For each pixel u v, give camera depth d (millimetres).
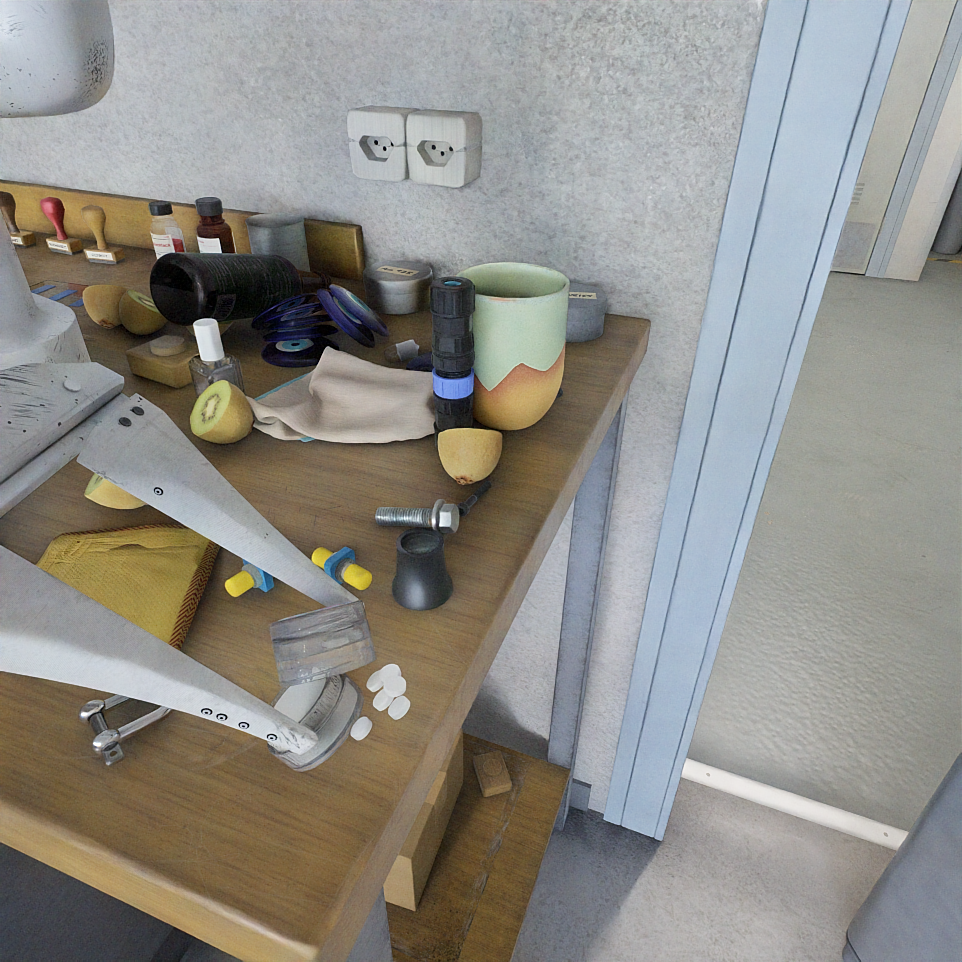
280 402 571
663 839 1203
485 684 1171
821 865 1171
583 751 1168
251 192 839
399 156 705
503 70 669
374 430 519
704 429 772
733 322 703
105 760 296
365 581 383
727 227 657
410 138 691
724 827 1222
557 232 730
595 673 1059
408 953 894
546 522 452
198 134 825
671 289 718
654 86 630
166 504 275
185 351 603
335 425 530
